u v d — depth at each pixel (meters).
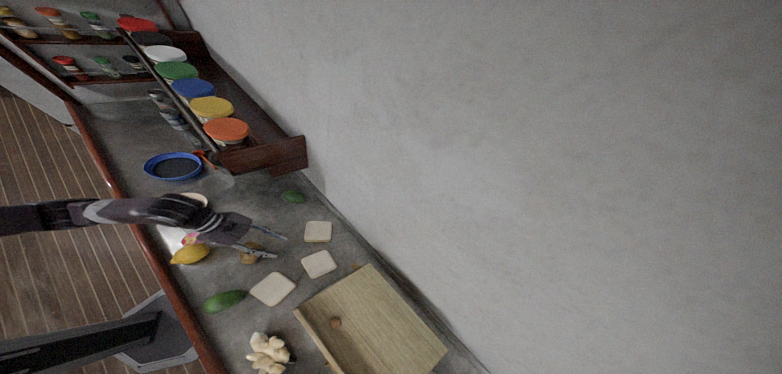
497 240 0.313
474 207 0.308
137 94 0.997
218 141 0.541
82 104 0.925
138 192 0.773
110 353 0.797
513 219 0.271
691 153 0.139
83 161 1.616
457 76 0.219
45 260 1.241
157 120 0.975
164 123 0.975
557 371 0.396
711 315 0.181
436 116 0.266
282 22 0.390
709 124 0.128
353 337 0.539
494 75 0.195
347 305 0.578
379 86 0.306
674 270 0.181
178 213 0.395
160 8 0.776
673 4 0.115
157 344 0.989
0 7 0.625
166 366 0.989
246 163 0.614
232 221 0.483
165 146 0.908
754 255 0.145
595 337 0.285
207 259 0.705
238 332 0.618
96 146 0.802
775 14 0.099
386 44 0.258
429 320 0.767
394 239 0.608
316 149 0.646
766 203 0.130
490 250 0.337
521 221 0.264
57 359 0.638
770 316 0.156
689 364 0.217
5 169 1.456
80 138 1.714
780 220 0.129
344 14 0.278
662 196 0.161
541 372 0.441
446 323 0.704
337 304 0.573
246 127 0.554
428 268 0.552
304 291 0.721
